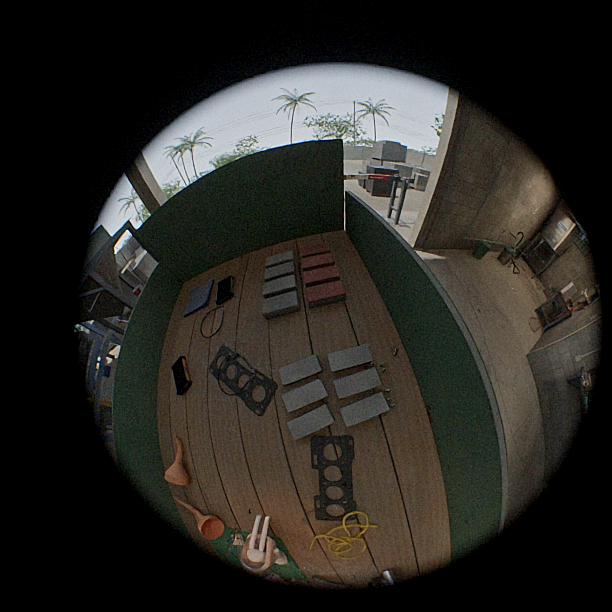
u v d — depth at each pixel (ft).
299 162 1.772
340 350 2.083
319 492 1.194
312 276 2.480
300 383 1.889
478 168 2.597
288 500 1.117
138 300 1.514
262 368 1.986
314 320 2.312
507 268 7.288
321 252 2.825
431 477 1.180
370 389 1.722
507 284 6.421
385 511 1.004
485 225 5.724
